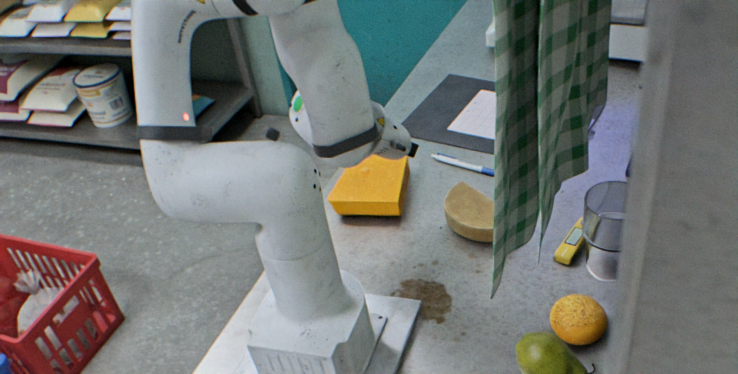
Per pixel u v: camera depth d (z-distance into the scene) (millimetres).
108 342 2077
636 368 308
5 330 1988
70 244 2384
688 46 200
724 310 271
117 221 2460
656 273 266
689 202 240
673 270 263
